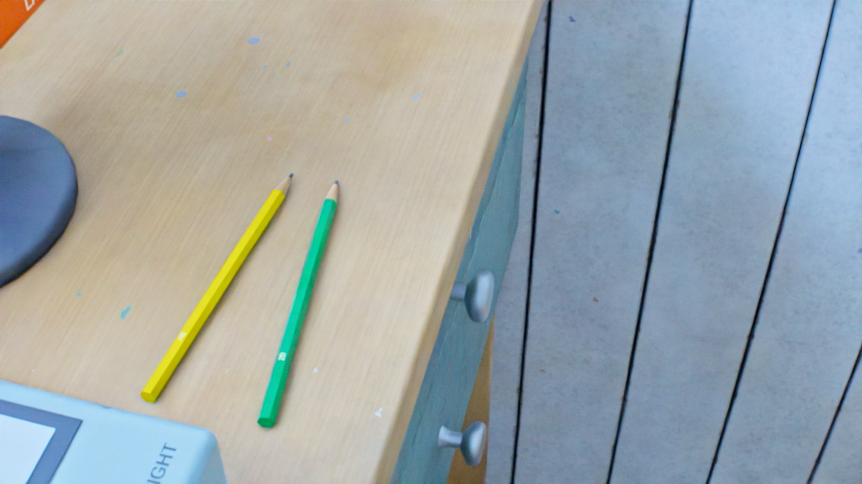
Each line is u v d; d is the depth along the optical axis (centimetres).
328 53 69.2
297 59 68.7
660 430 131.9
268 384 49.4
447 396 78.1
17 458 40.1
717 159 104.8
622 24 97.8
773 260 111.5
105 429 41.5
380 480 47.3
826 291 112.2
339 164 61.3
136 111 64.9
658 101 102.2
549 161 109.6
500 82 67.0
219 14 72.6
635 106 103.1
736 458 132.3
